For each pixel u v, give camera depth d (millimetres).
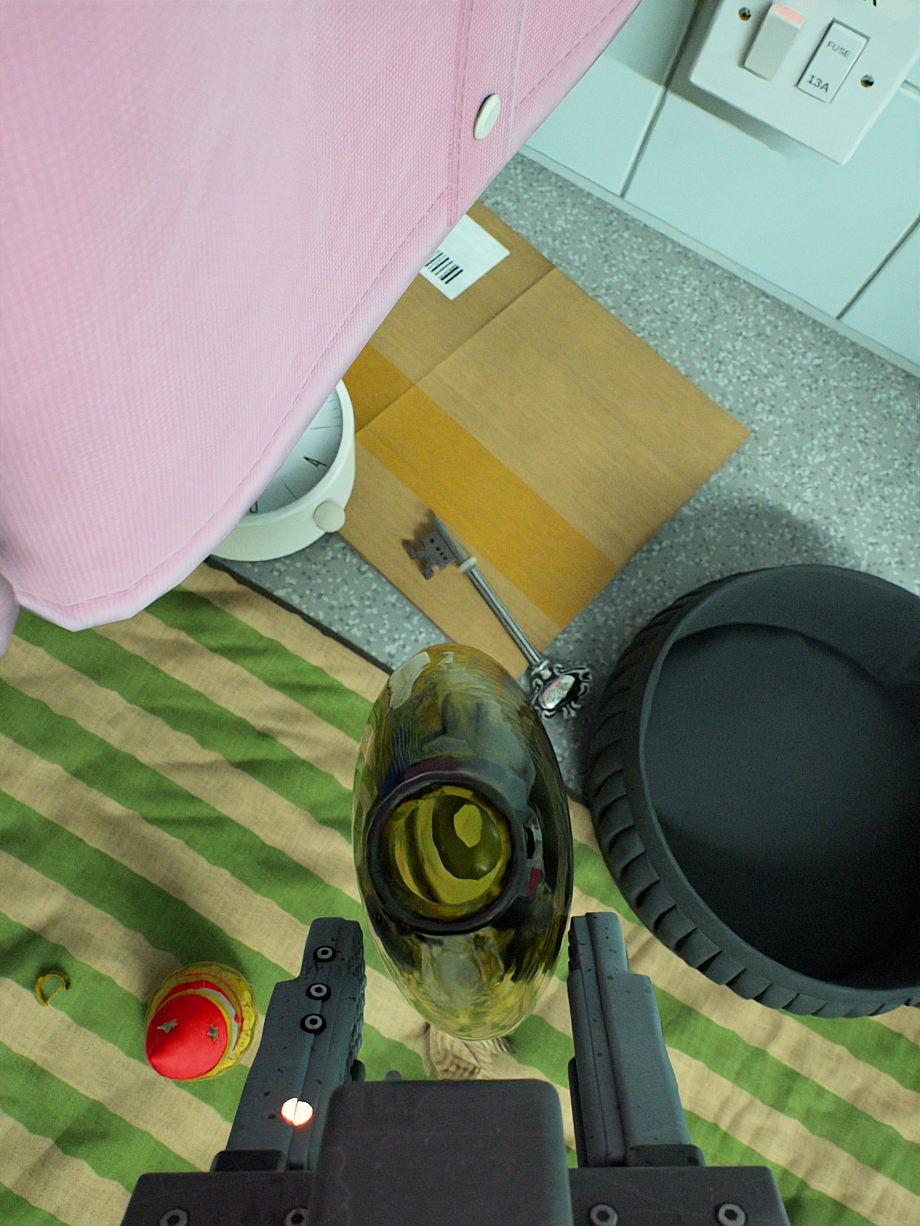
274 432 189
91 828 436
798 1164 432
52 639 462
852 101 436
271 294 155
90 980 416
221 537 192
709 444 548
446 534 492
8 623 125
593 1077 178
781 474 554
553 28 228
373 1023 426
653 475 536
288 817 450
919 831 492
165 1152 399
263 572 489
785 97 450
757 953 388
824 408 574
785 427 565
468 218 577
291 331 174
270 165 135
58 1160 392
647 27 504
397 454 518
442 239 234
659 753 486
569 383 548
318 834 450
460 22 187
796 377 579
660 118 543
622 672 451
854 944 467
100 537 145
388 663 483
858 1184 433
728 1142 431
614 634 506
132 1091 404
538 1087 134
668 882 401
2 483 120
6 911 420
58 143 81
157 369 123
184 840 440
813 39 423
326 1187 120
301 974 208
